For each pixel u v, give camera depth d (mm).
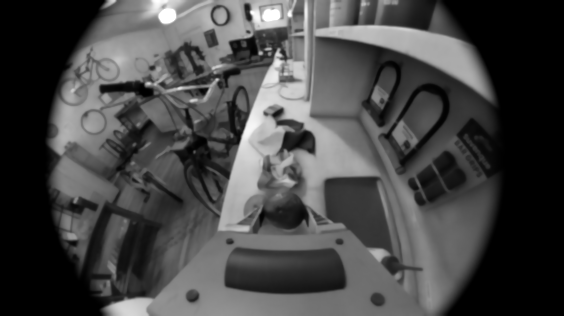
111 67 1415
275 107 598
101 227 429
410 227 221
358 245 65
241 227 104
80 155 1034
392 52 234
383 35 67
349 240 72
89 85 928
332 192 340
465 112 86
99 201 496
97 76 1136
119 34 1194
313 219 124
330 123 529
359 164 386
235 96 1151
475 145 68
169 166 1606
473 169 73
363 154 409
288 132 445
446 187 116
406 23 56
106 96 1519
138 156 1942
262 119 596
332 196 332
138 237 780
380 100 320
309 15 315
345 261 53
